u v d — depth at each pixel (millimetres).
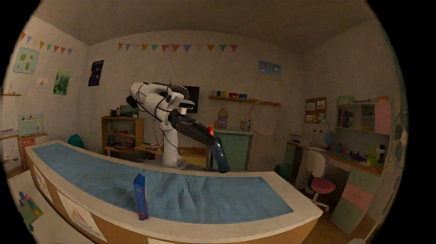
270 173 526
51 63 913
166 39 1933
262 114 2077
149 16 1446
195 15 1509
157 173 463
